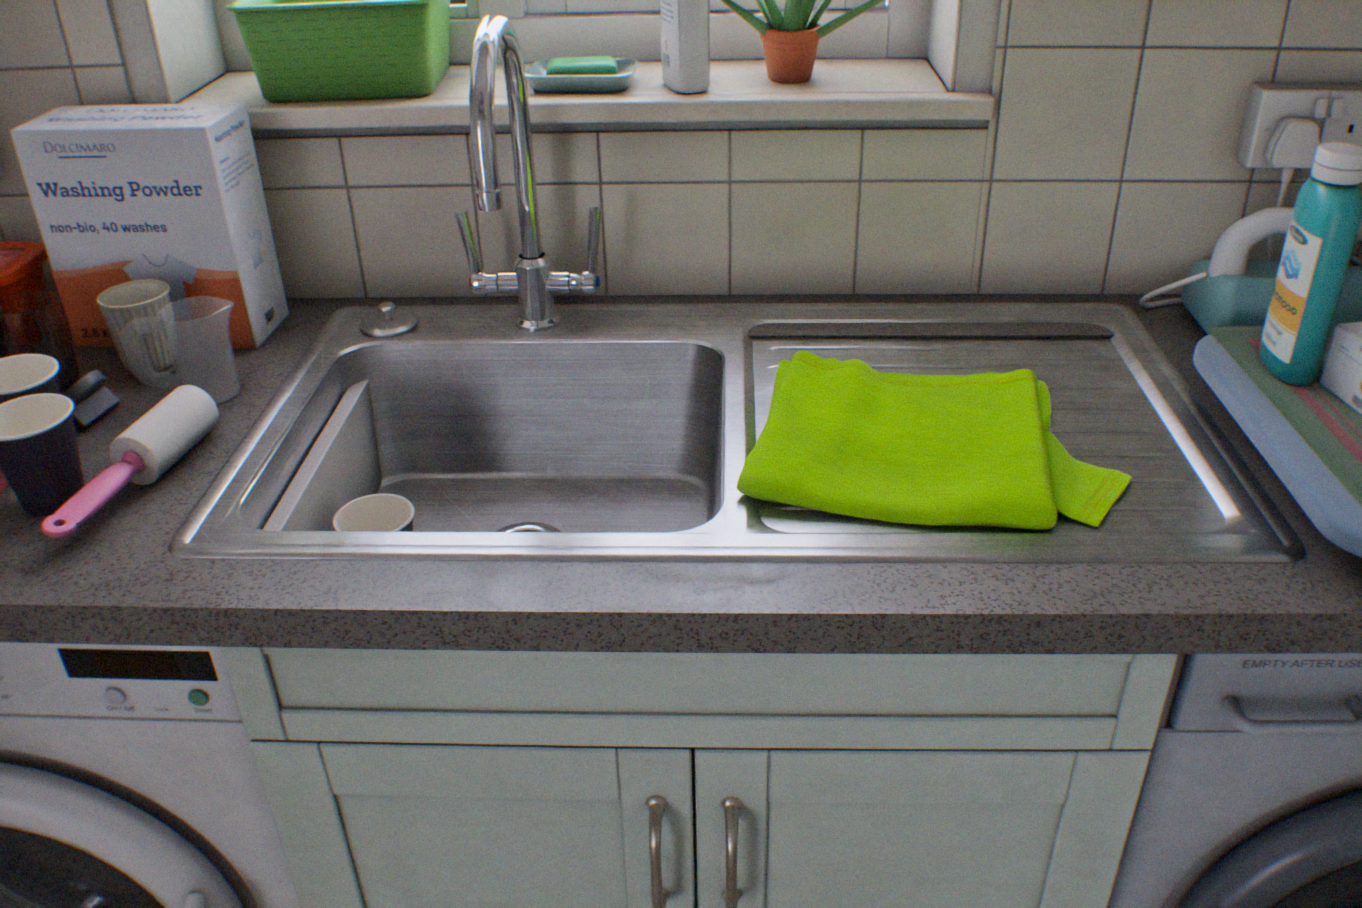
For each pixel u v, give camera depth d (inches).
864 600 34.43
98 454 42.94
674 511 50.71
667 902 43.20
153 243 48.22
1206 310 48.67
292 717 38.88
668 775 39.60
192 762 42.27
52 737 41.93
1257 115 47.88
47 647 39.35
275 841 44.40
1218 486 39.21
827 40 54.93
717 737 38.56
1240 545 36.15
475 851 42.46
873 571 35.65
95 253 48.71
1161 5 46.90
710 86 51.06
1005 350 49.09
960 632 34.14
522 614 34.42
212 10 54.90
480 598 34.93
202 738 41.57
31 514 39.36
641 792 40.09
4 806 41.52
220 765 42.28
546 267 50.19
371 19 48.37
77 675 39.95
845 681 37.35
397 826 41.92
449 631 34.88
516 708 38.54
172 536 38.13
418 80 50.06
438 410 52.17
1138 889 43.99
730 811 39.77
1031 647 34.35
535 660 37.38
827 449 40.32
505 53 44.59
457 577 35.87
